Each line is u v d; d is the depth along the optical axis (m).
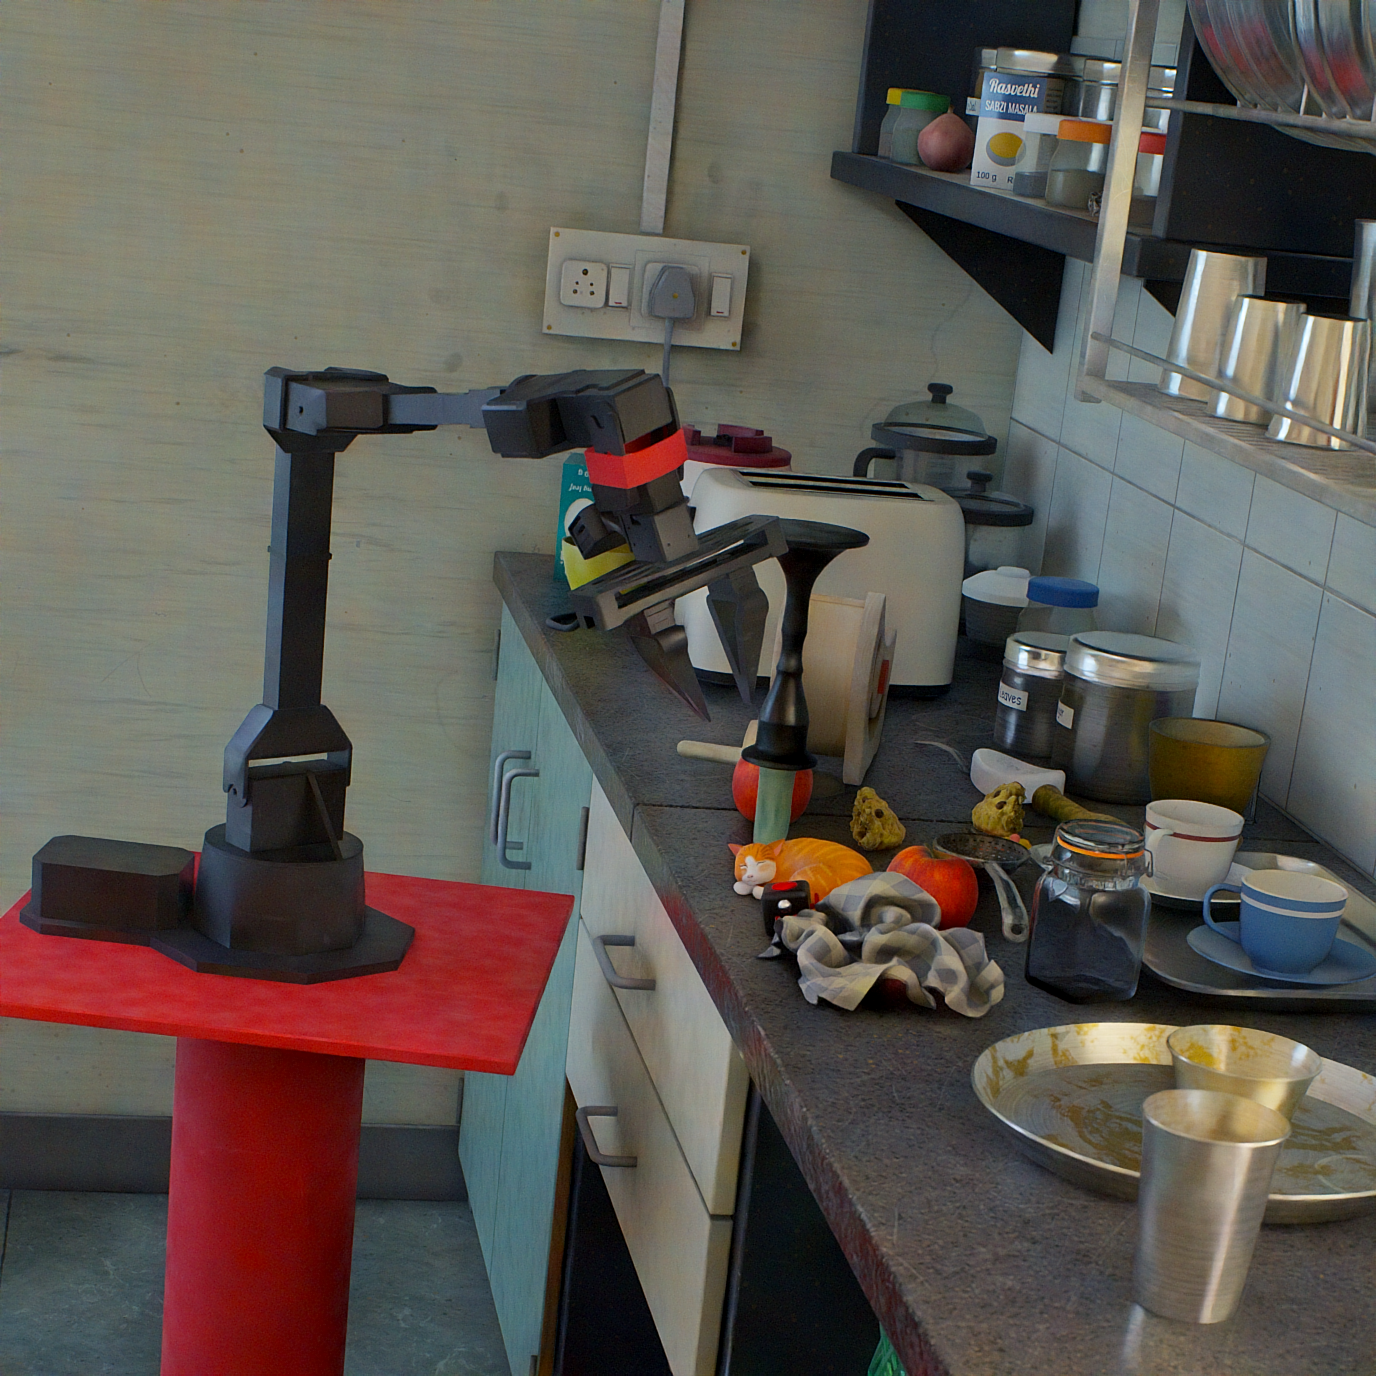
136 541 3.268
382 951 2.261
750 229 3.277
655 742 2.534
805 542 2.102
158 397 3.220
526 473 3.323
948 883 2.036
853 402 3.365
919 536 2.747
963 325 3.359
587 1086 2.582
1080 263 3.167
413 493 3.307
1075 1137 1.708
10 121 3.095
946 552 2.763
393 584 3.338
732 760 2.404
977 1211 1.587
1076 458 3.153
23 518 3.237
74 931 2.237
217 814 3.391
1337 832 2.428
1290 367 1.906
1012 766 2.483
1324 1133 1.761
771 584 2.733
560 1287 2.797
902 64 3.198
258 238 3.182
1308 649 2.504
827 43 3.224
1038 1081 1.795
